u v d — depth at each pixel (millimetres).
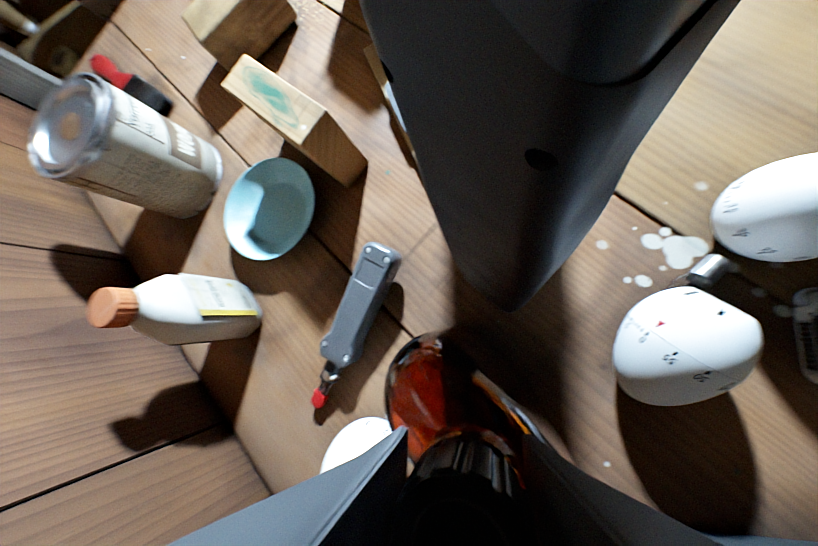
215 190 381
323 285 321
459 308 278
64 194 433
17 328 262
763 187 181
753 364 170
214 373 343
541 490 70
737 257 226
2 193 359
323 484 55
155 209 359
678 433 221
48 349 266
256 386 325
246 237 345
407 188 310
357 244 317
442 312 281
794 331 211
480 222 93
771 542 193
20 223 345
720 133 241
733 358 167
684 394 182
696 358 172
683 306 182
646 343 190
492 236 95
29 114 527
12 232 329
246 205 355
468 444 78
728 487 209
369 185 323
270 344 328
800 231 170
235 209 350
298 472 297
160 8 476
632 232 248
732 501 207
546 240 77
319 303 319
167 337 250
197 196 367
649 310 196
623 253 247
